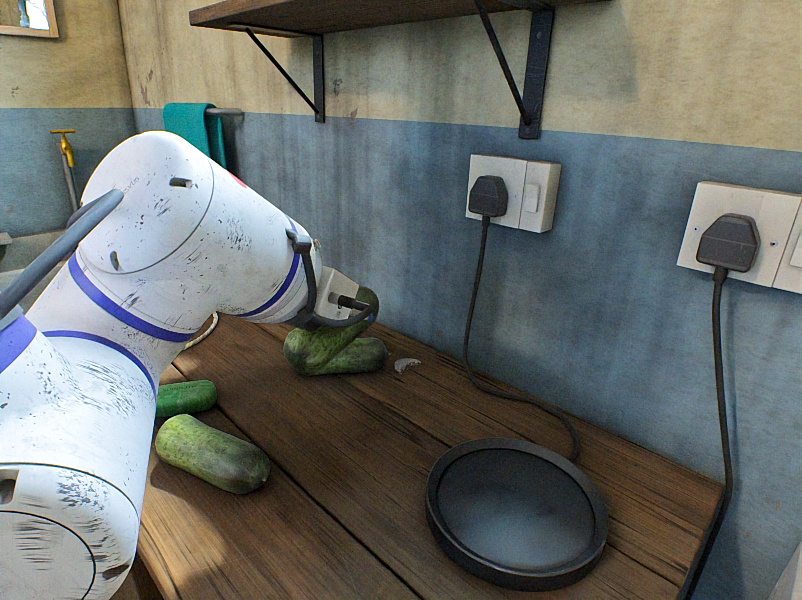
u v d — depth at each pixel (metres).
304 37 0.854
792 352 0.457
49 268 0.195
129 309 0.295
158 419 0.591
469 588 0.394
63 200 1.498
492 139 0.638
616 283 0.569
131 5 1.368
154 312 0.303
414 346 0.799
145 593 1.036
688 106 0.468
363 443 0.564
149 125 1.495
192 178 0.276
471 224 0.701
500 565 0.395
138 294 0.294
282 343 0.792
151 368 0.304
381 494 0.490
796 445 0.474
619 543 0.440
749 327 0.479
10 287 0.184
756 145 0.436
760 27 0.410
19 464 0.172
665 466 0.541
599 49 0.512
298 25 0.726
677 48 0.460
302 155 0.951
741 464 0.517
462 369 0.734
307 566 0.409
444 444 0.568
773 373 0.474
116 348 0.275
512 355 0.710
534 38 0.554
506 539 0.423
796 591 0.383
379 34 0.727
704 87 0.453
